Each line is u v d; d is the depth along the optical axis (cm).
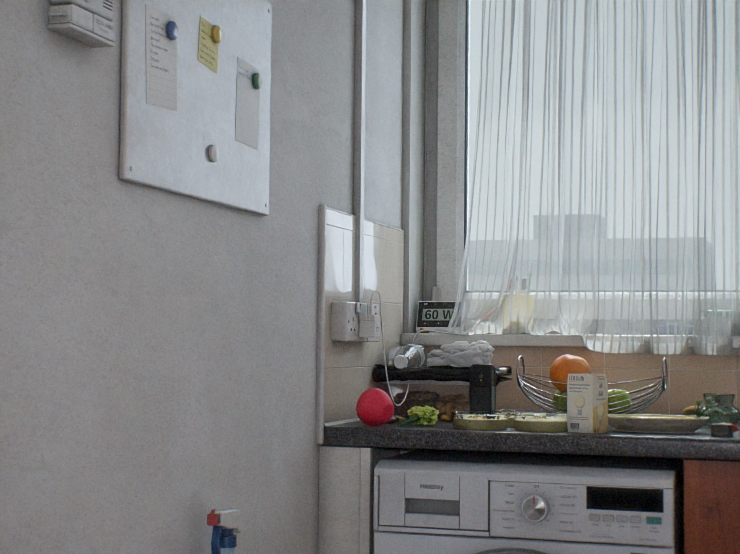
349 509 271.4
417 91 341.1
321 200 276.4
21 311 168.3
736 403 306.3
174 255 210.1
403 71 335.7
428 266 345.6
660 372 311.8
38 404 172.0
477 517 260.8
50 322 174.8
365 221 302.5
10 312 165.9
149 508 201.5
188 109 212.6
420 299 342.8
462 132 344.0
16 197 167.3
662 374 291.3
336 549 271.8
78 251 181.8
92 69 185.8
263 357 245.5
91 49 185.6
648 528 250.8
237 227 234.2
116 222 192.1
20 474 167.9
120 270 193.2
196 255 217.9
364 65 299.2
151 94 200.1
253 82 237.6
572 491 255.5
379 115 316.0
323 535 272.8
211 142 221.0
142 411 199.5
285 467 255.9
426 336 327.3
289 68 259.1
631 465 263.7
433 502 266.9
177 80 208.9
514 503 258.8
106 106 189.5
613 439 255.4
